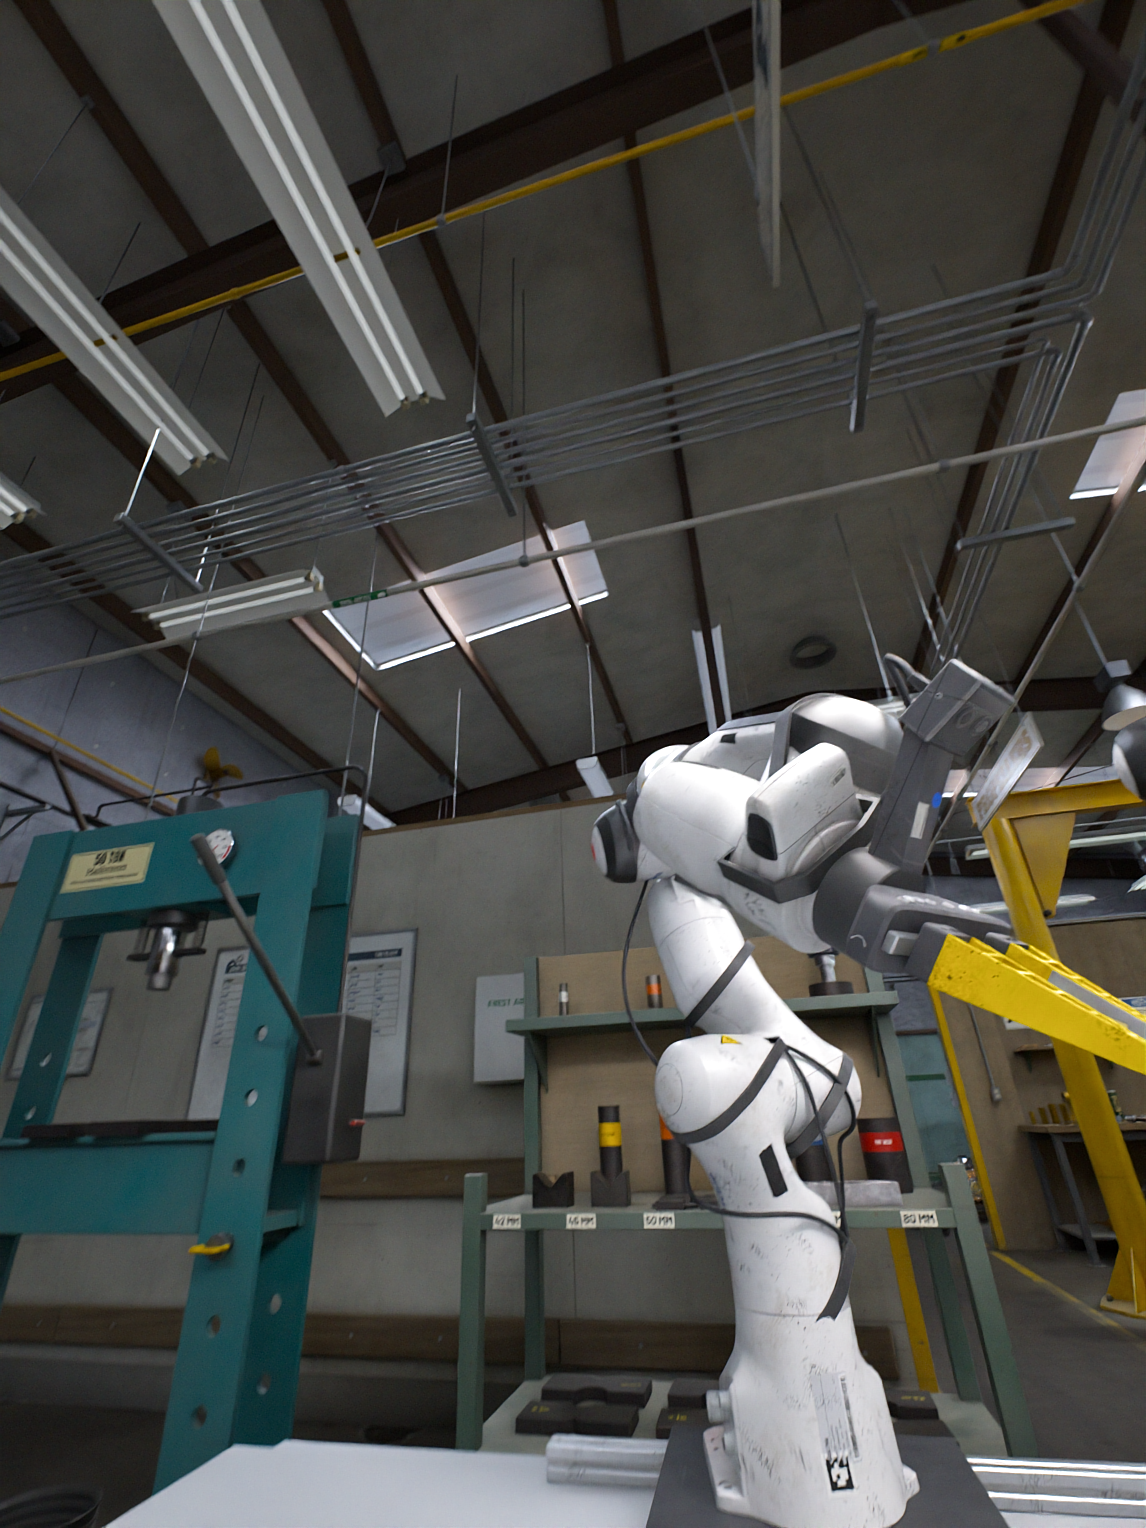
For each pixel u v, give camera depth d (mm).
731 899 444
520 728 7999
